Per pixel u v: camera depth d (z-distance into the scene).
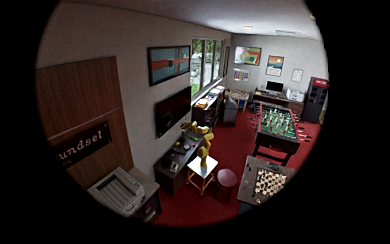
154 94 1.715
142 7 1.136
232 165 2.531
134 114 1.480
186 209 1.739
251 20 1.642
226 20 1.791
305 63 3.719
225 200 1.854
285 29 2.178
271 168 1.674
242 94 4.913
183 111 2.359
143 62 1.458
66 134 0.871
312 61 3.576
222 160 2.665
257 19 1.530
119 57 1.196
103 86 1.091
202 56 3.091
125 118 1.378
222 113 4.072
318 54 3.408
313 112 3.597
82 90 0.944
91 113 1.033
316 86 3.426
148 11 1.310
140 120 1.579
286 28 2.029
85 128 1.002
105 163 1.207
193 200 1.883
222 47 4.294
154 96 1.723
